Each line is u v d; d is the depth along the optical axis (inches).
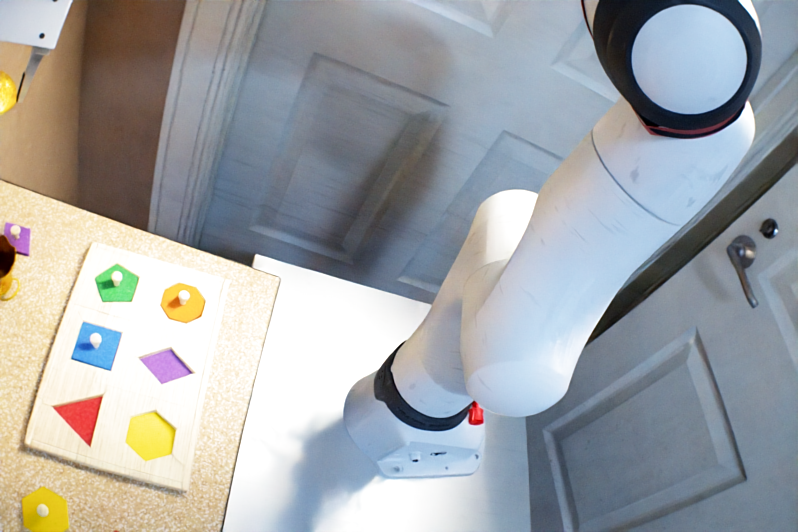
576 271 18.06
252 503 26.55
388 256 56.80
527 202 23.43
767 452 32.67
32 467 19.60
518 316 19.07
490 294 20.00
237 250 58.02
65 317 23.47
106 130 42.12
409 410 27.04
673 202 15.45
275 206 52.93
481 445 33.52
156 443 22.63
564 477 52.46
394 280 59.63
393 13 36.83
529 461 57.38
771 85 35.72
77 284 24.60
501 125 43.54
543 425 56.27
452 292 24.58
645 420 44.17
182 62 36.21
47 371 21.74
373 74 40.97
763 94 36.49
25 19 15.17
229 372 26.24
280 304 33.78
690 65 10.25
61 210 26.74
